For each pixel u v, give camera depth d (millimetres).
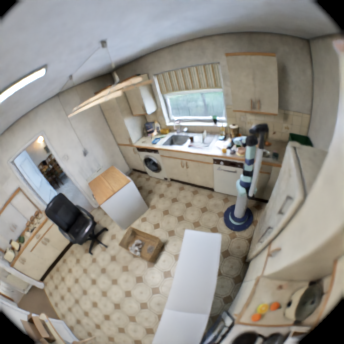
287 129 1452
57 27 249
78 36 456
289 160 705
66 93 1869
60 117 1901
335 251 130
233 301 850
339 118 164
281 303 322
